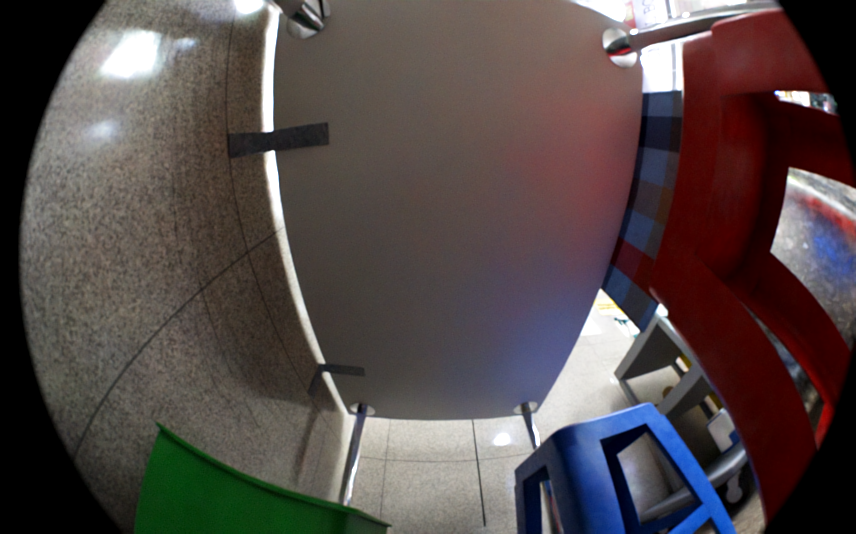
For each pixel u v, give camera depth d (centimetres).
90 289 6.0
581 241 46.2
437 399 69.5
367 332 55.5
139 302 12.6
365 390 67.0
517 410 75.0
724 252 18.5
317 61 29.7
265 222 38.6
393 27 28.1
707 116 9.5
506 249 46.6
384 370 62.2
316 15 25.0
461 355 59.8
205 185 22.8
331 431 62.0
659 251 17.9
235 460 21.6
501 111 35.3
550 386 69.6
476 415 75.6
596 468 24.8
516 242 46.0
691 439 58.9
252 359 33.1
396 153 38.1
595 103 33.7
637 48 23.2
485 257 47.3
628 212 43.1
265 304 38.8
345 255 46.3
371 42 29.1
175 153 16.4
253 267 35.5
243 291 32.6
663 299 17.4
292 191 39.9
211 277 25.2
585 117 35.1
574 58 30.1
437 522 52.6
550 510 39.7
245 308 32.8
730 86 6.1
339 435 67.8
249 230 34.0
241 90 25.0
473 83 33.1
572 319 56.0
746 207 15.5
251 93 27.6
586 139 37.0
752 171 13.2
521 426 89.1
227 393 25.1
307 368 53.6
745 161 12.8
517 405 73.5
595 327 147.3
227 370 26.3
